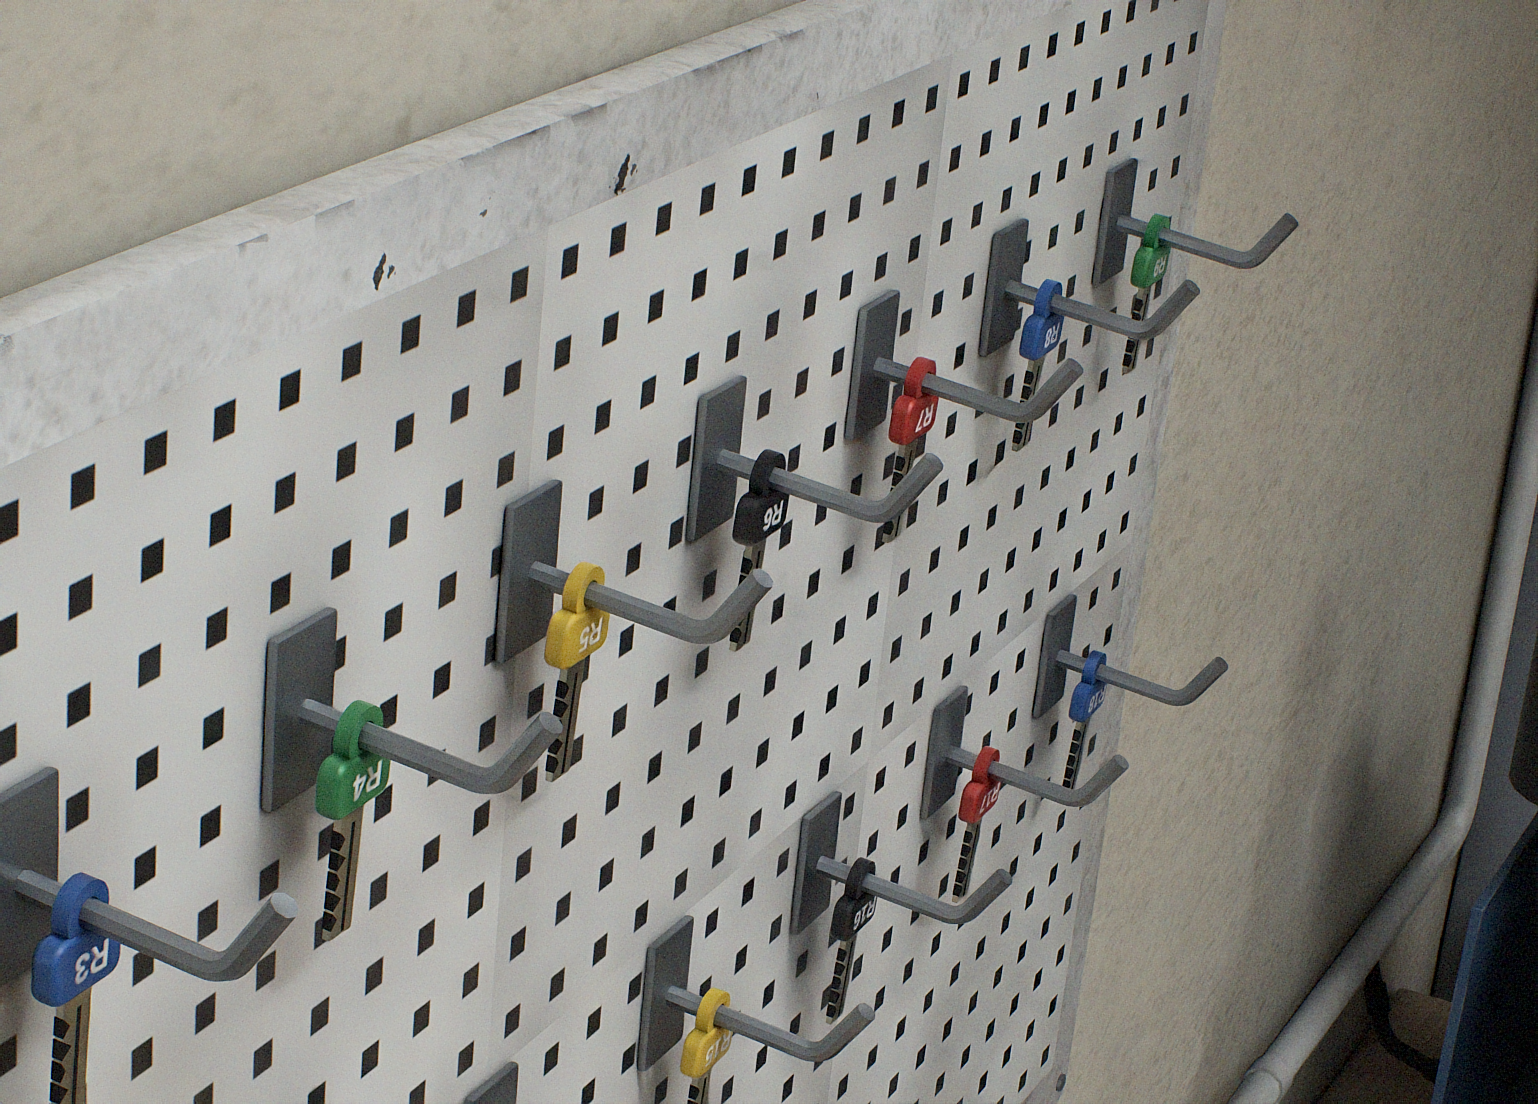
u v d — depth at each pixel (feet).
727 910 3.292
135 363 2.126
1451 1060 5.505
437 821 2.678
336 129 2.370
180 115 2.190
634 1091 3.197
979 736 3.855
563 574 2.680
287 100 2.302
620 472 2.816
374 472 2.441
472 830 2.739
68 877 2.209
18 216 2.059
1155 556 4.508
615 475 2.808
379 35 2.388
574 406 2.706
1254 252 3.735
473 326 2.518
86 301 2.067
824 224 3.067
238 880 2.415
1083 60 3.582
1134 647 4.529
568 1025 3.016
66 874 2.206
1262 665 5.194
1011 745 3.972
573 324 2.666
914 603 3.545
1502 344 6.240
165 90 2.166
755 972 3.405
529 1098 2.980
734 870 3.281
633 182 2.697
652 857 3.090
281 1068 2.547
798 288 3.052
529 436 2.648
